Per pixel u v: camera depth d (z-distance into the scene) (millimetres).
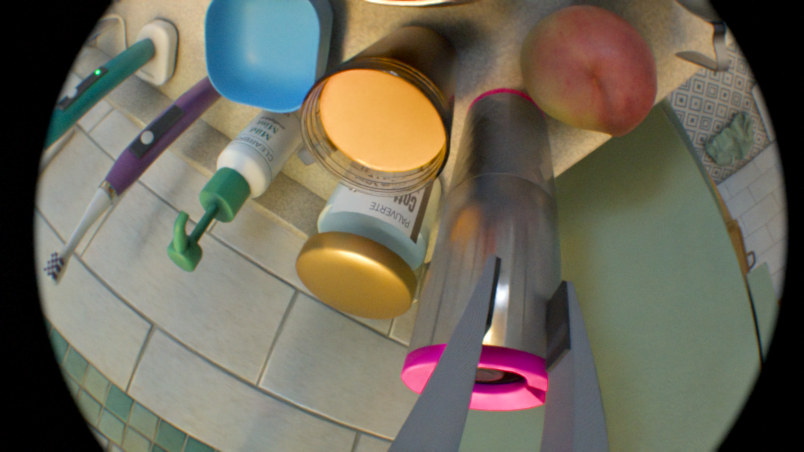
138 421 165
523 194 152
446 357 79
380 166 188
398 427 299
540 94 165
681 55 134
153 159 205
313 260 229
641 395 145
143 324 208
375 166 189
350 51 230
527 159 171
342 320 323
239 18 205
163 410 186
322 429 259
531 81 165
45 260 154
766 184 708
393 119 164
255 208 316
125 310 201
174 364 211
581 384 77
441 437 61
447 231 154
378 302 251
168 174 275
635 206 227
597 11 129
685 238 171
